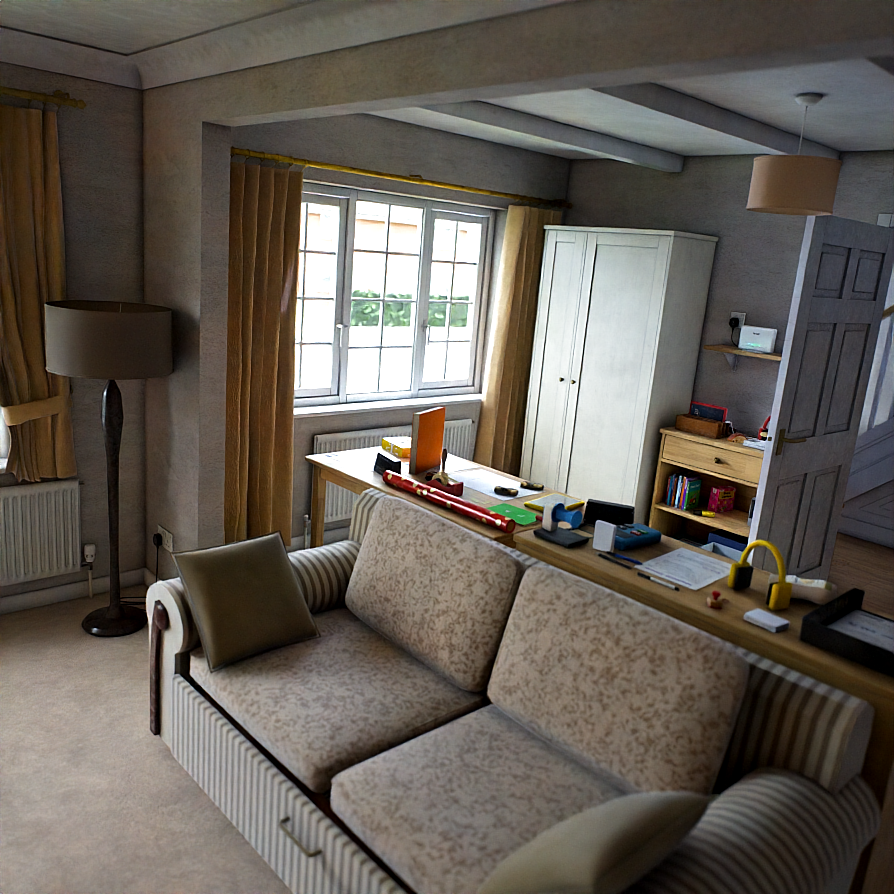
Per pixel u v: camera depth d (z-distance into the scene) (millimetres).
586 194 5244
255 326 3933
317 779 1972
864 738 1811
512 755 2034
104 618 3434
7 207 3097
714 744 1811
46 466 3416
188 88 3098
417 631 2449
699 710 1830
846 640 1954
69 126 3238
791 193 2871
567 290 4862
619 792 1930
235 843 2287
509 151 4910
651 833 1421
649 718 1887
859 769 1843
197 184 3123
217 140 3103
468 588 2351
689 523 4907
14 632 3340
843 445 4069
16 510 3400
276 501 4285
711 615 2150
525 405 5414
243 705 2198
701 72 1661
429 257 4875
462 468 3637
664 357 4509
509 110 3693
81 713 2830
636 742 1897
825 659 1954
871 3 1336
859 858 1856
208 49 2879
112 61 3252
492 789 1897
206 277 3201
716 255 4627
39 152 3088
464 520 2933
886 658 1890
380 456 3442
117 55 3217
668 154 4599
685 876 1461
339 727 2093
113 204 3421
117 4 2505
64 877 2118
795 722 1808
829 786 1754
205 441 3363
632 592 2327
